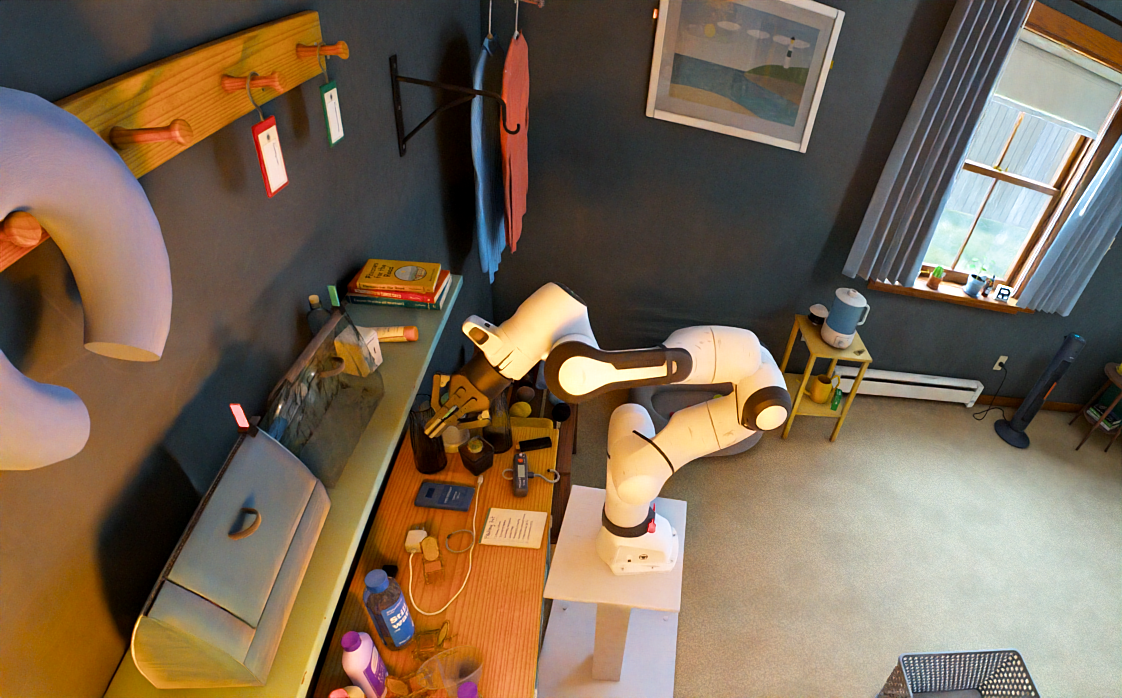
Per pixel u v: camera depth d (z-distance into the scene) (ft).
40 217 1.091
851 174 8.416
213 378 2.121
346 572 2.151
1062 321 11.572
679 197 8.075
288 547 1.940
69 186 1.082
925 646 7.406
